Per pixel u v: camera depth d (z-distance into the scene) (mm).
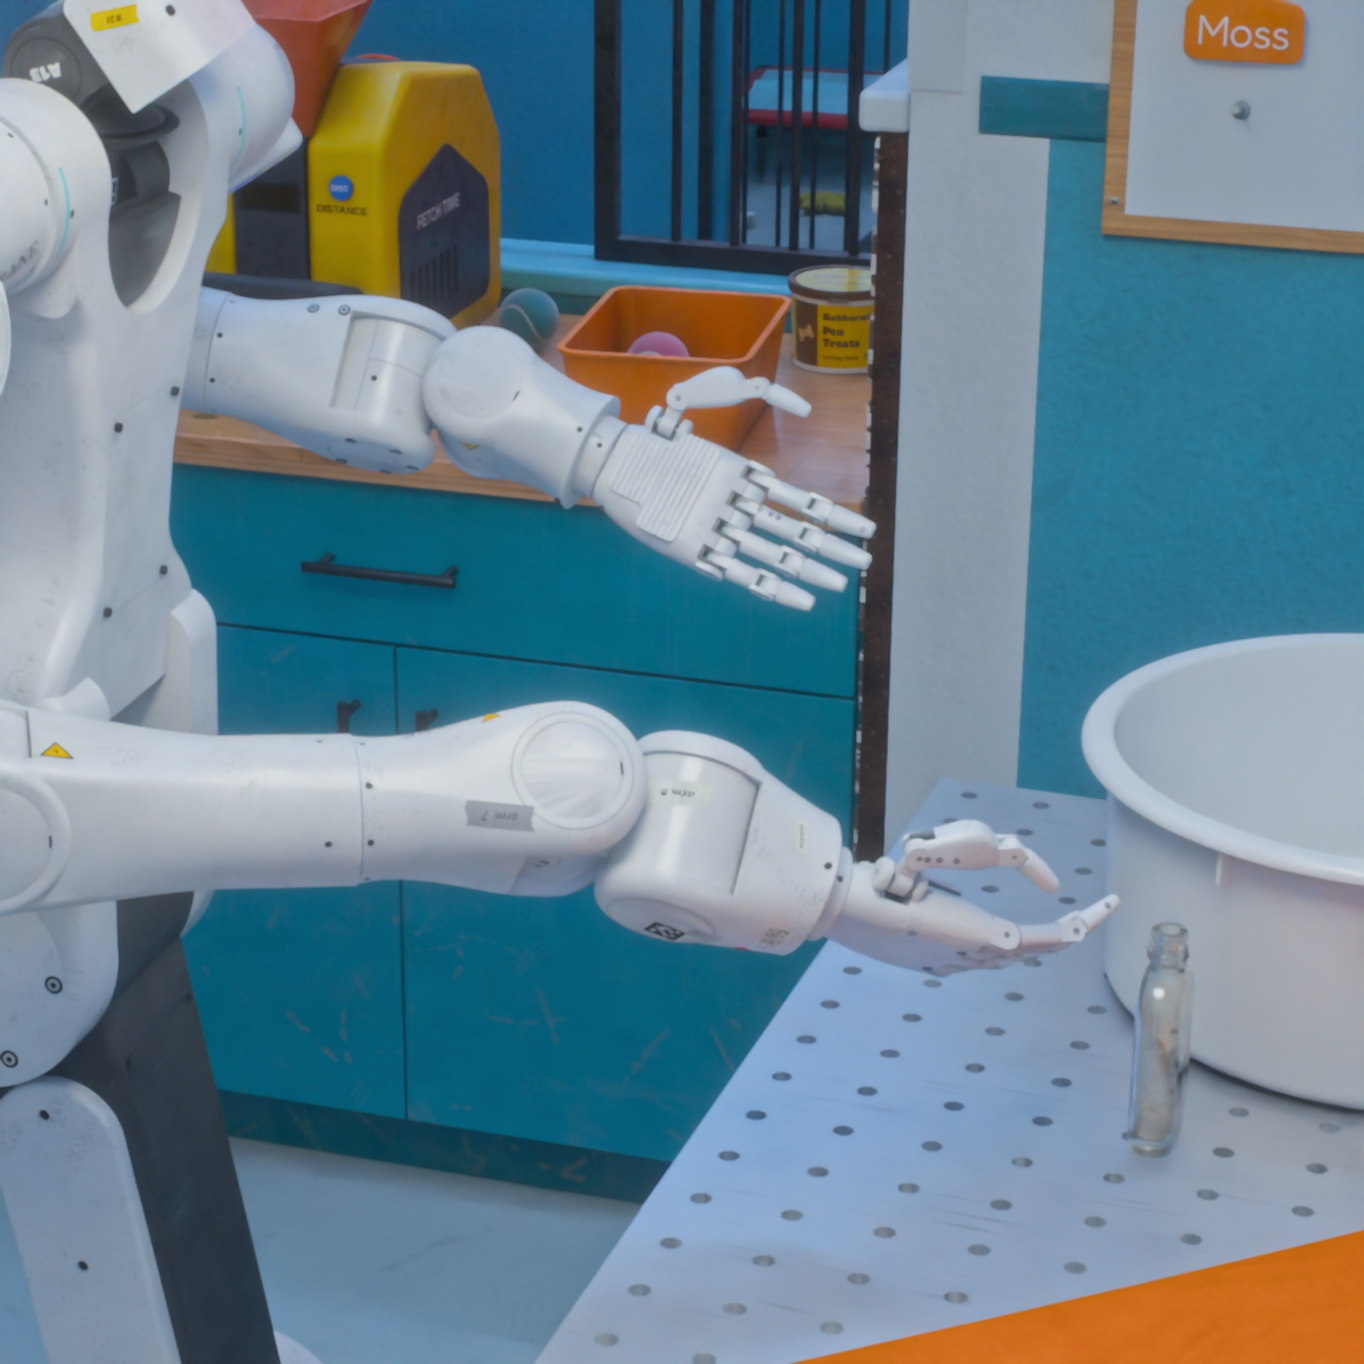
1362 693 2141
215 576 3161
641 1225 1744
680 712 3062
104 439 1712
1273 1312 1664
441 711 3139
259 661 3180
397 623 3119
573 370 3020
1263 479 2735
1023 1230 1743
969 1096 1883
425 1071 3292
